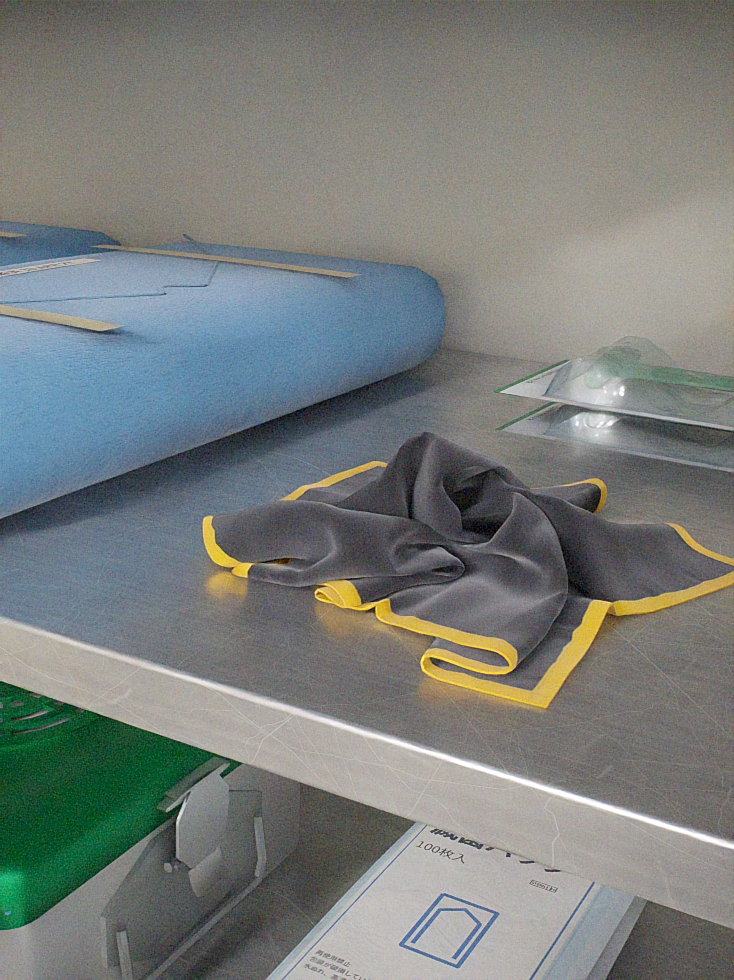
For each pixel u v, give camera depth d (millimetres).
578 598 523
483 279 1029
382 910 719
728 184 915
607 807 390
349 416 824
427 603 520
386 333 865
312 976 665
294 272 854
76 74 1181
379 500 560
